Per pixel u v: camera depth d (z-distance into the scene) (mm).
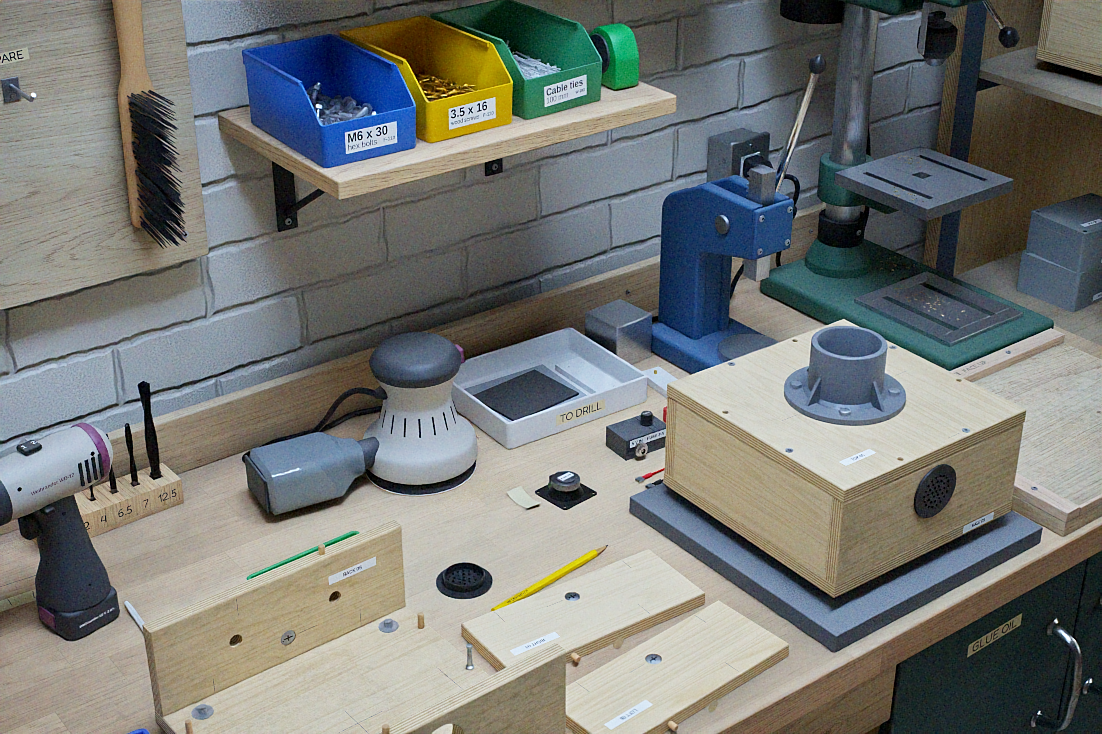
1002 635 1690
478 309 2010
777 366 1660
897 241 2478
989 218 2480
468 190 1929
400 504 1717
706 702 1423
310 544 1651
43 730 1399
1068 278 2276
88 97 1557
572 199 2036
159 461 1749
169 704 1365
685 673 1443
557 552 1638
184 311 1753
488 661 1482
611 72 1738
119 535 1665
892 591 1544
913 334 2001
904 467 1493
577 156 2014
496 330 1977
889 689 1592
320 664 1429
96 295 1681
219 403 1769
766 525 1560
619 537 1662
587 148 2019
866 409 1567
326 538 1660
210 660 1376
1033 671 1766
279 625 1412
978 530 1637
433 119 1588
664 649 1474
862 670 1505
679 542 1644
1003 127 2414
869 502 1481
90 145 1577
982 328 2002
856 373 1551
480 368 1950
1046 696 1808
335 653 1443
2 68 1495
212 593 1576
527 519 1691
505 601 1551
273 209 1773
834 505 1468
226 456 1801
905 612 1541
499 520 1690
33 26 1498
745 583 1573
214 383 1812
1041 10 2362
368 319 1911
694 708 1413
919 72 2357
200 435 1769
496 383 1941
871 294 2089
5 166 1533
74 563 1493
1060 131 2508
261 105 1617
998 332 2005
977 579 1596
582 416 1860
